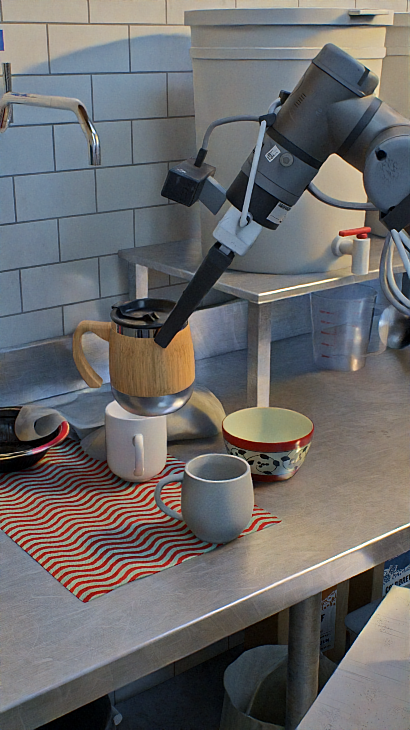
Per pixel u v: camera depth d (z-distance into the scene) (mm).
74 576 1054
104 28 1489
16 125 1441
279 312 1862
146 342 913
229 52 1316
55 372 1574
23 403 1552
